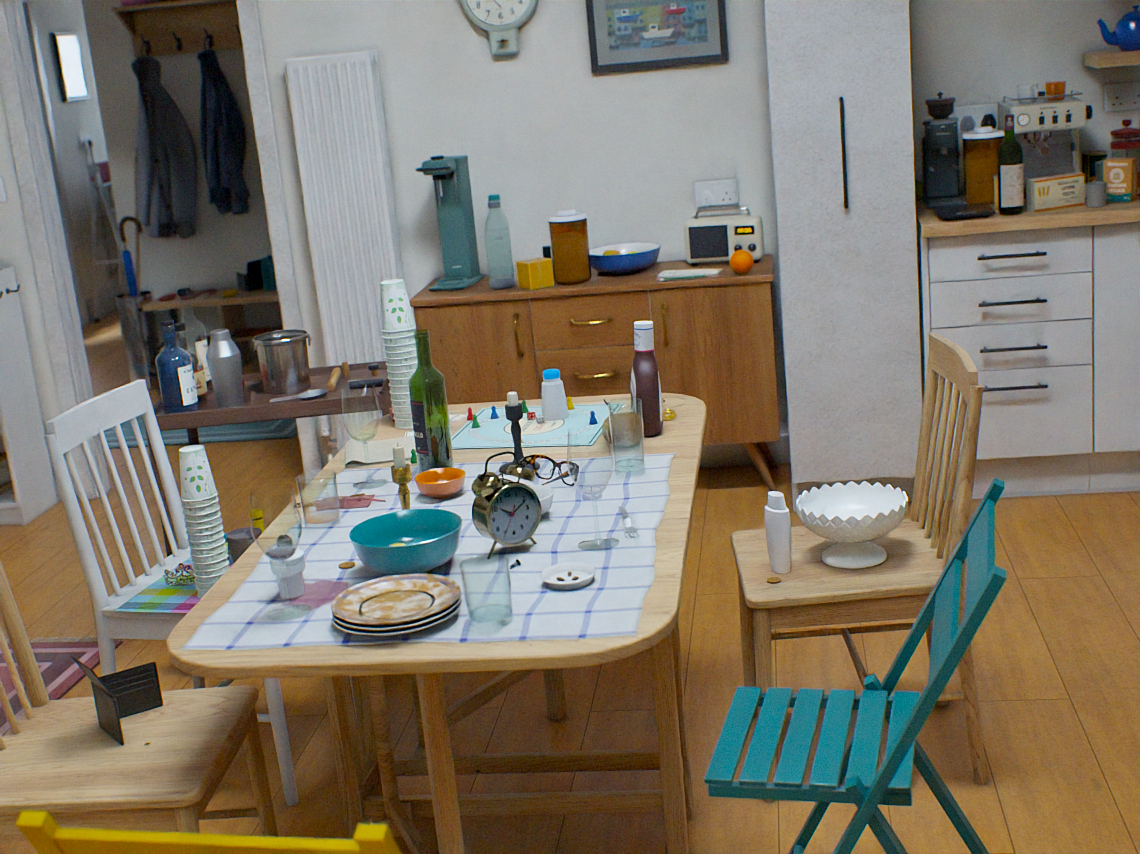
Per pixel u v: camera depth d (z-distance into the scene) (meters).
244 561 2.668
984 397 4.707
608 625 2.234
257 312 7.672
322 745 3.596
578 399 3.577
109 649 3.361
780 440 5.408
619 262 5.010
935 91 5.036
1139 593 4.007
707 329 4.915
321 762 3.511
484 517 2.525
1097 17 4.910
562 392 3.399
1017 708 3.444
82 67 9.867
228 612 2.432
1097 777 3.118
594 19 5.091
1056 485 4.819
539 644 2.192
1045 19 4.932
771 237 5.235
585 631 2.220
